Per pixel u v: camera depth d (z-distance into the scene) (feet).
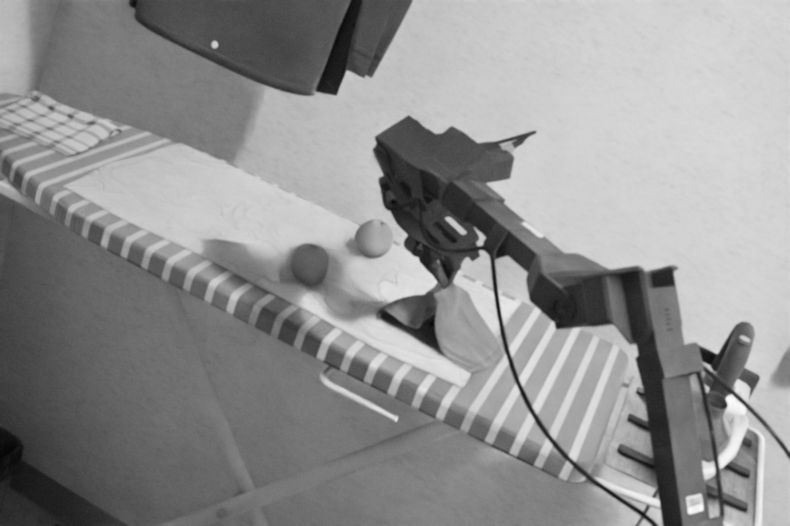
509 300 4.746
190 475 6.102
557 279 2.917
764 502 4.988
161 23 4.814
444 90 4.970
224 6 4.715
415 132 3.511
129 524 6.382
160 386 5.993
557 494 5.347
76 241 5.917
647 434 4.103
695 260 4.792
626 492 3.752
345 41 4.617
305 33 4.565
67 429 6.336
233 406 5.859
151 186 4.532
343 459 4.531
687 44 4.543
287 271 4.248
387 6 4.399
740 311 4.783
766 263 4.684
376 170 5.193
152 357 5.955
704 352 4.403
